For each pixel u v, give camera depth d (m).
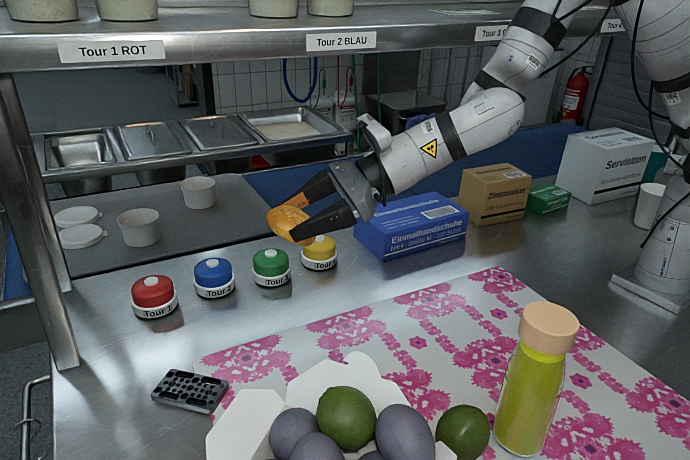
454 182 1.496
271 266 0.917
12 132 0.592
